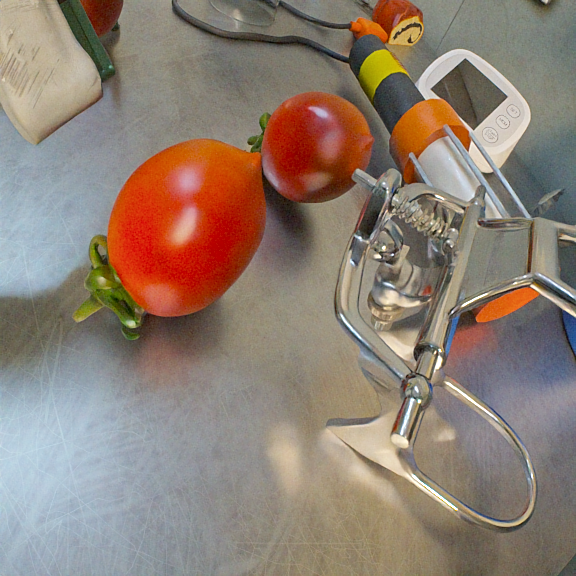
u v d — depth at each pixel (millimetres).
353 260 109
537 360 235
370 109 339
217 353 155
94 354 136
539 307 271
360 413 165
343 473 147
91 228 164
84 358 134
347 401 166
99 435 122
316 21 411
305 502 136
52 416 119
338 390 167
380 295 129
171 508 119
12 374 120
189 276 119
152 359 144
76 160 181
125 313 131
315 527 132
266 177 207
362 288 208
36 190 163
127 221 113
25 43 59
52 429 117
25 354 126
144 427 129
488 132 343
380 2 493
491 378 209
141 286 120
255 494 131
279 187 198
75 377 129
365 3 565
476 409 172
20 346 126
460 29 515
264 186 223
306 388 162
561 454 198
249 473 135
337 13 478
